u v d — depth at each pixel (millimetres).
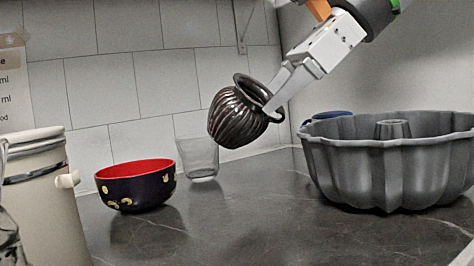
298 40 852
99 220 460
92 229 425
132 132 707
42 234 251
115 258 334
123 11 679
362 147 335
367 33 475
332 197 404
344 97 759
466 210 331
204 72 793
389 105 658
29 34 577
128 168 557
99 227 431
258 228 381
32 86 588
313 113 856
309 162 430
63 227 272
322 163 390
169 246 356
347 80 742
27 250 240
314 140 382
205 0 783
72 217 288
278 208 438
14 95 568
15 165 236
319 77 428
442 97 555
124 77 691
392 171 324
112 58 674
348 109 755
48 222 257
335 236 332
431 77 566
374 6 440
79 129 645
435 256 256
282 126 929
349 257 285
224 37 817
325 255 296
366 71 692
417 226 320
